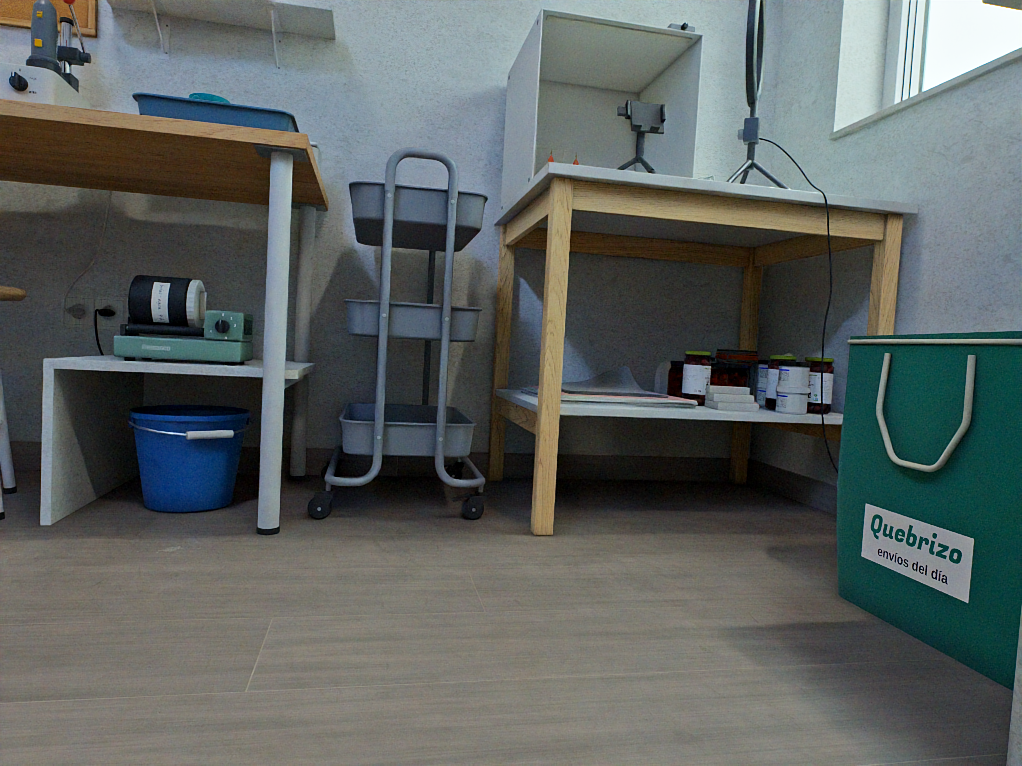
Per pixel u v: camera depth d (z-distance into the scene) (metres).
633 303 2.099
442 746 0.658
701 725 0.722
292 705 0.717
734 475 2.146
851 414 1.129
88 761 0.606
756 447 2.175
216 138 1.233
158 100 1.248
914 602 0.993
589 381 1.834
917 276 1.559
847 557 1.133
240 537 1.298
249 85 1.838
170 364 1.334
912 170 1.587
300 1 1.693
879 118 1.684
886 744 0.705
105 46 1.762
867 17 1.869
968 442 0.905
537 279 2.033
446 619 0.964
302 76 1.864
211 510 1.483
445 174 1.959
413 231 1.565
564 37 1.685
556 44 1.725
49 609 0.923
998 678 0.859
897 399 1.030
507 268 1.951
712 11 2.092
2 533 1.242
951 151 1.481
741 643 0.938
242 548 1.232
